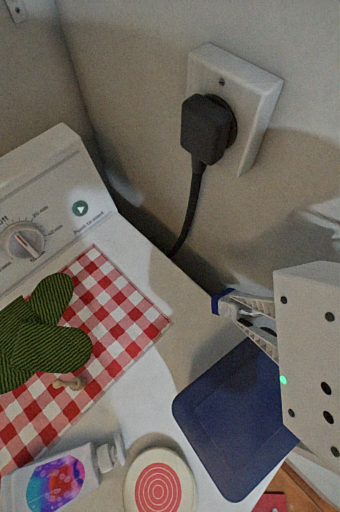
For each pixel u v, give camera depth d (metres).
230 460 0.322
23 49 0.480
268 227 0.439
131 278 0.542
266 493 1.079
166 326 0.497
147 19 0.347
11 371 0.462
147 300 0.520
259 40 0.265
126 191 0.811
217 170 0.440
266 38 0.260
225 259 0.625
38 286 0.532
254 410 0.345
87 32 0.454
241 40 0.278
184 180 0.533
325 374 0.177
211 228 0.578
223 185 0.453
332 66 0.236
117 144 0.648
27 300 0.521
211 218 0.552
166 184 0.598
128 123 0.548
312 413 0.195
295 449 0.757
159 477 0.383
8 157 0.459
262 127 0.308
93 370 0.464
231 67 0.280
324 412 0.183
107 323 0.500
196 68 0.297
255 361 0.372
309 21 0.227
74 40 0.497
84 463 0.380
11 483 0.363
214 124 0.285
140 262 0.558
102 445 0.400
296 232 0.399
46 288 0.530
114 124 0.594
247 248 0.526
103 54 0.461
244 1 0.253
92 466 0.373
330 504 1.003
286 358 0.212
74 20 0.459
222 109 0.290
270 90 0.263
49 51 0.511
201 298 0.521
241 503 0.384
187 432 0.337
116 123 0.585
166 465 0.389
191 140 0.327
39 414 0.435
